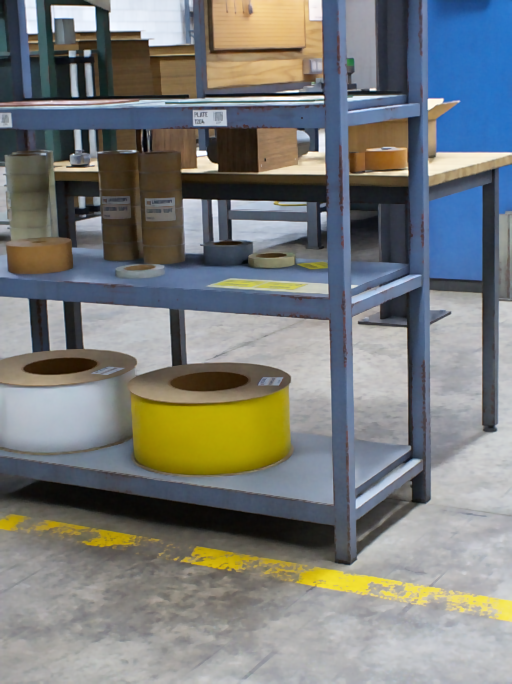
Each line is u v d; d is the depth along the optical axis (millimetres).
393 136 3676
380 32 5440
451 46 6083
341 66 2771
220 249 3389
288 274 3217
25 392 3435
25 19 3735
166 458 3251
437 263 6338
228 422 3206
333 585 2890
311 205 7827
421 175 3213
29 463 3414
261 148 3526
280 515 3066
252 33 8393
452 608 2749
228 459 3226
